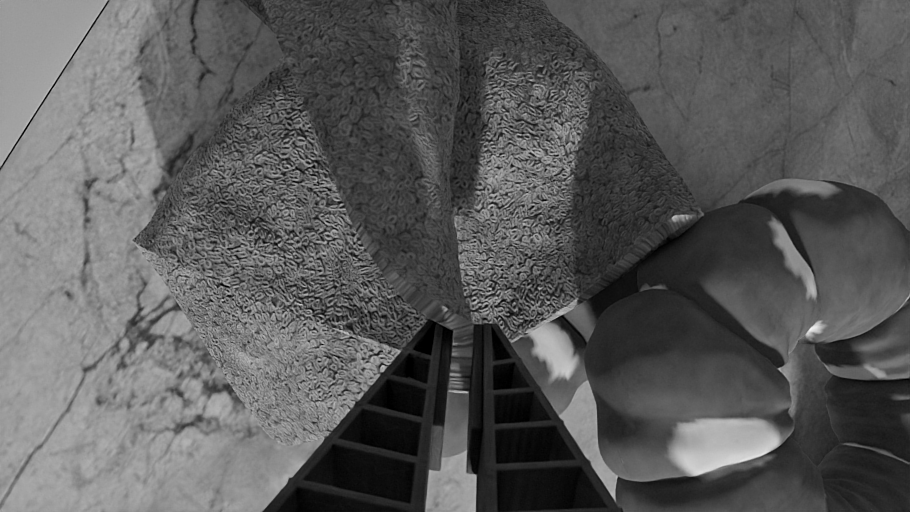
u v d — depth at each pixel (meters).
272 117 0.142
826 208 0.141
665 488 0.124
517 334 0.152
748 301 0.129
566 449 0.097
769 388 0.127
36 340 0.172
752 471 0.123
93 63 0.177
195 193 0.144
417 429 0.099
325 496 0.084
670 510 0.122
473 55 0.153
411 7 0.131
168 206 0.145
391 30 0.130
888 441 0.147
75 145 0.175
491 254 0.155
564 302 0.149
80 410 0.174
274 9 0.134
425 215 0.127
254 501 0.181
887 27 0.223
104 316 0.176
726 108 0.211
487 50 0.154
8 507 0.170
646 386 0.124
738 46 0.212
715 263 0.131
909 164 0.223
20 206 0.173
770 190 0.149
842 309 0.140
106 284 0.176
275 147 0.142
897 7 0.224
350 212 0.123
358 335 0.140
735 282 0.129
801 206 0.142
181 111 0.181
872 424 0.150
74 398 0.174
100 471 0.174
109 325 0.176
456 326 0.122
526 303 0.153
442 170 0.132
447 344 0.123
